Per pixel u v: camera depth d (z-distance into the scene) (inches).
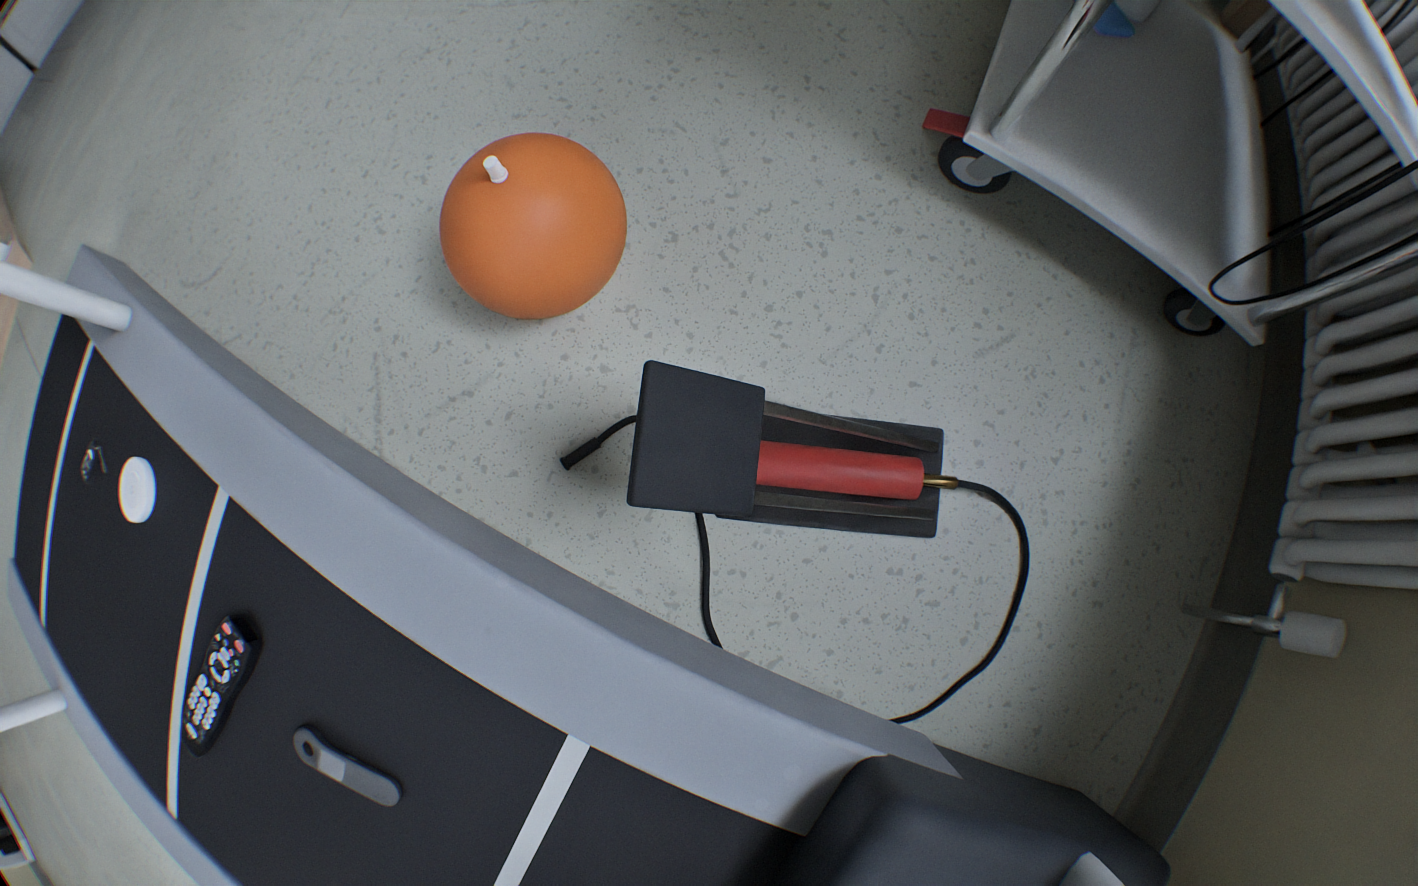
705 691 15.44
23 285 9.30
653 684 15.46
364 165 23.72
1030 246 23.11
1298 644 13.01
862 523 21.09
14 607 15.04
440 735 15.59
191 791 14.89
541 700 15.39
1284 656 15.43
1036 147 17.81
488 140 23.73
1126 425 22.20
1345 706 10.63
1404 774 5.45
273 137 24.17
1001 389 22.37
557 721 15.32
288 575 16.12
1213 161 18.02
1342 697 11.02
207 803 14.87
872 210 23.23
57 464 16.52
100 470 16.50
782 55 24.22
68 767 19.07
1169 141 18.05
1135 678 20.90
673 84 24.00
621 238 19.09
